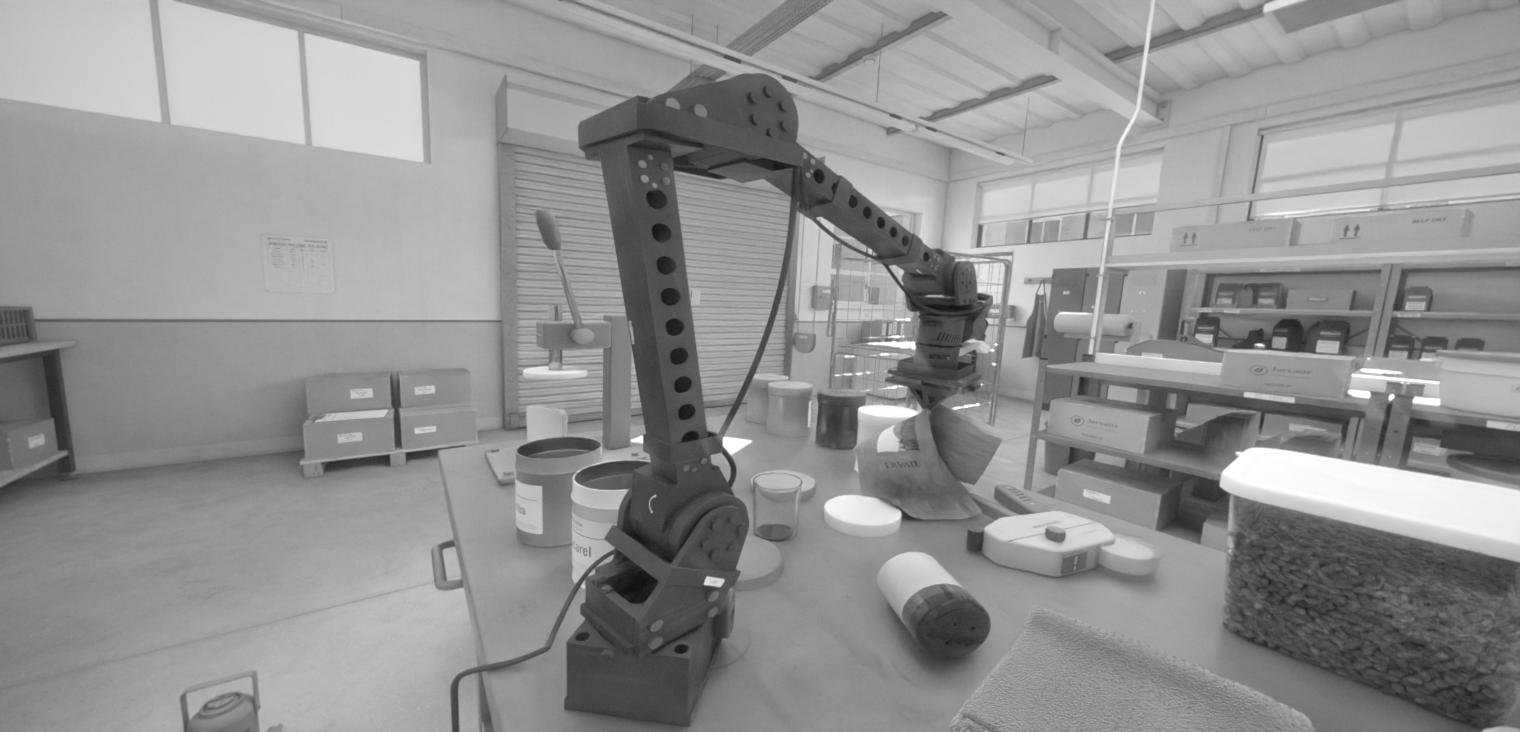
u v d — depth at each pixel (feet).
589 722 1.117
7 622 4.736
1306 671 1.343
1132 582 1.762
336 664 4.324
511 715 1.129
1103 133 15.801
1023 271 18.001
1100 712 1.159
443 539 6.575
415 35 10.053
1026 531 1.902
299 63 9.609
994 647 1.402
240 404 9.460
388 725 3.731
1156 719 1.143
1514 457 5.208
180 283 8.818
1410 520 1.188
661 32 8.518
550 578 1.682
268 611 5.007
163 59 8.642
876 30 11.653
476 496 2.347
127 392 8.640
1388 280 10.402
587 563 1.603
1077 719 1.137
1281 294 12.470
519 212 11.526
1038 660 1.321
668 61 13.192
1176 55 12.391
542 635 1.398
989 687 1.221
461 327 11.339
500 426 12.084
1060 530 1.833
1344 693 1.268
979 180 19.225
